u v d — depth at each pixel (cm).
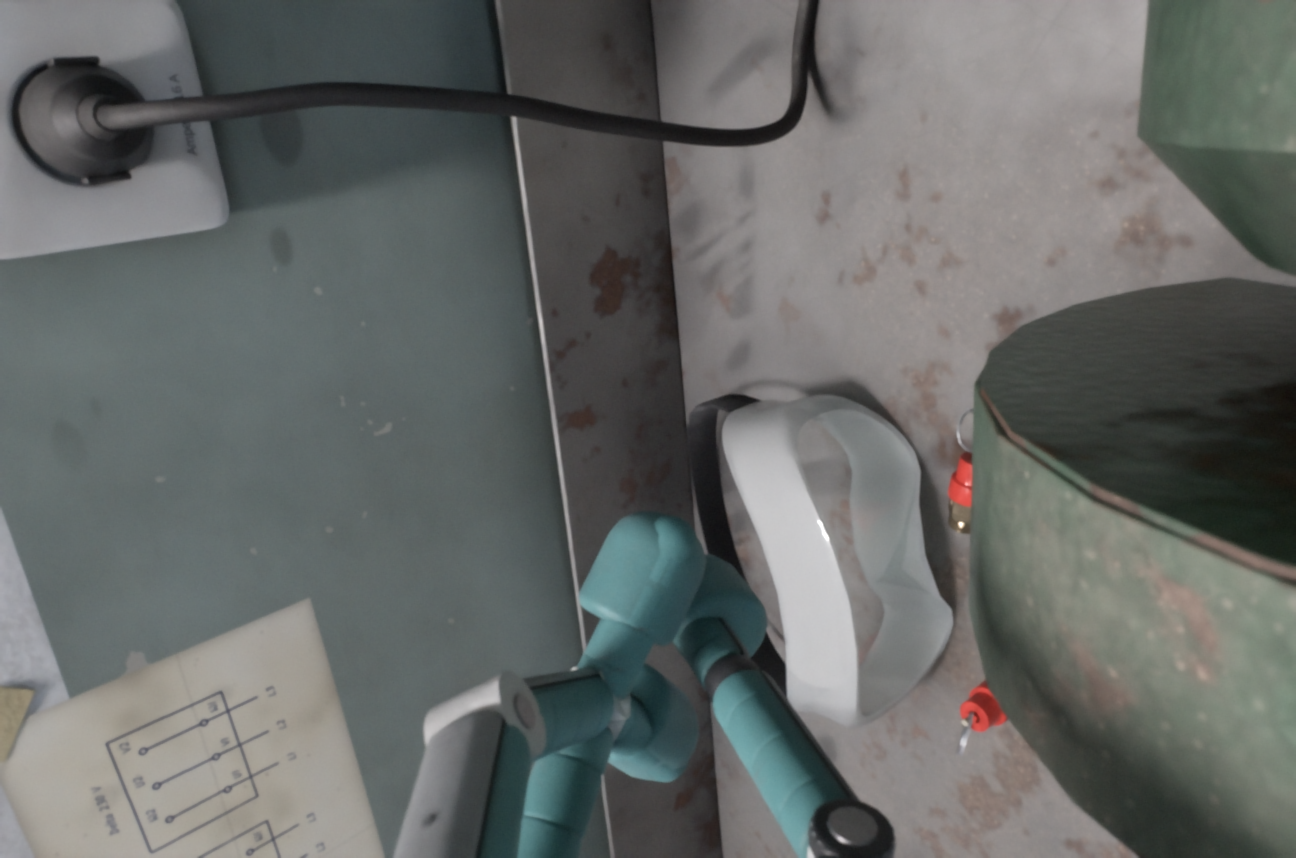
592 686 18.2
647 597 19.5
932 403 40.3
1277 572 9.8
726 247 47.7
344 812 49.6
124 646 41.0
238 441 42.1
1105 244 32.5
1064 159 32.7
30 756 39.5
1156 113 13.6
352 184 42.8
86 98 28.4
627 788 58.2
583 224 47.2
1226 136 11.9
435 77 44.2
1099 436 13.4
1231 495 11.3
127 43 32.3
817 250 42.9
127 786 42.2
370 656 48.7
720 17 43.5
